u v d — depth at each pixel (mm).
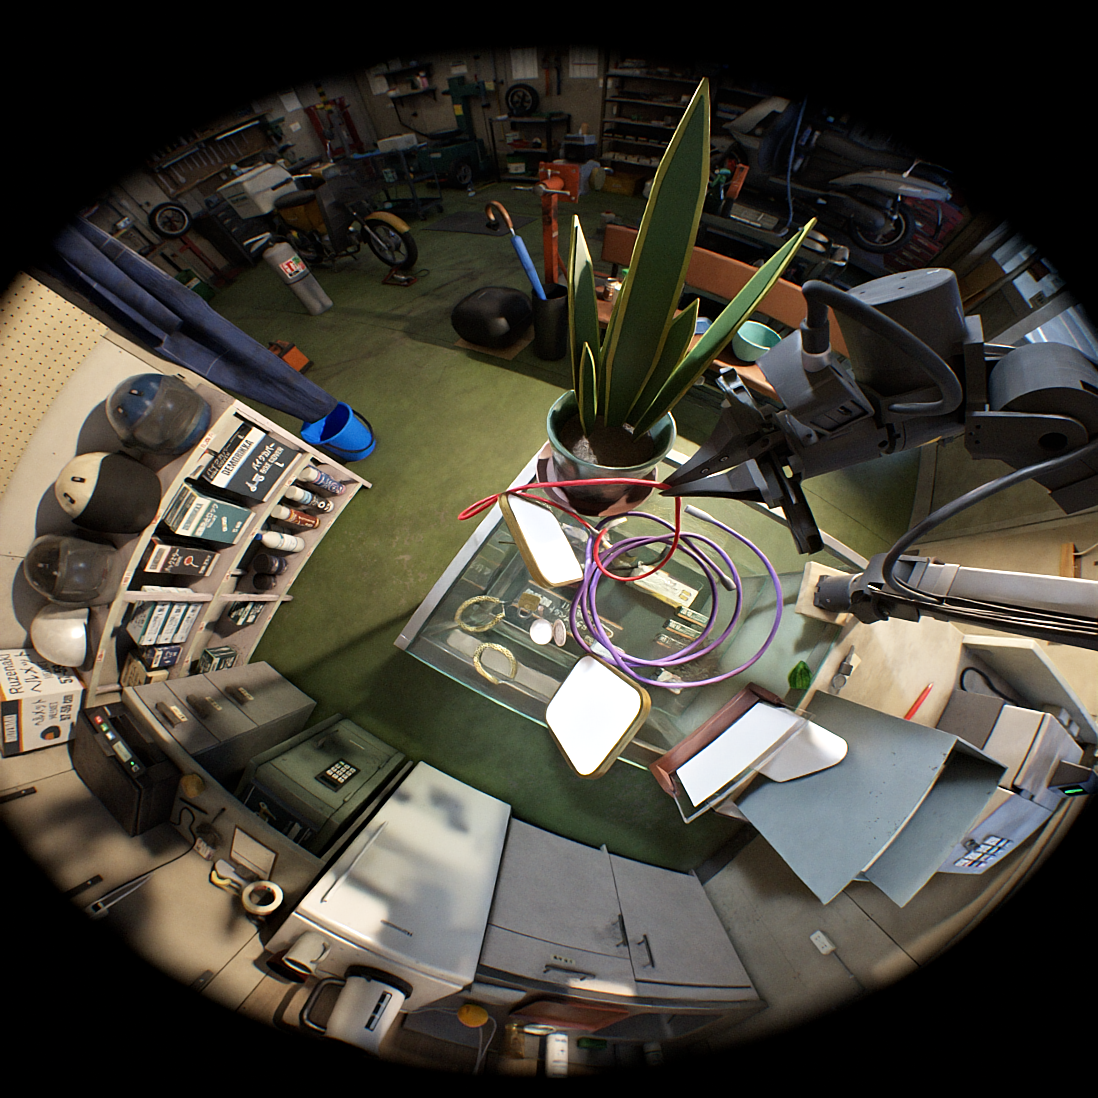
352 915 381
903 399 98
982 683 315
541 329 1246
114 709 532
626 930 582
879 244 917
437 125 1422
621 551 382
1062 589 93
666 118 951
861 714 259
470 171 1853
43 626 403
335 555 1347
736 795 327
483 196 1958
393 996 241
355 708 1230
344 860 530
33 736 323
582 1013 282
